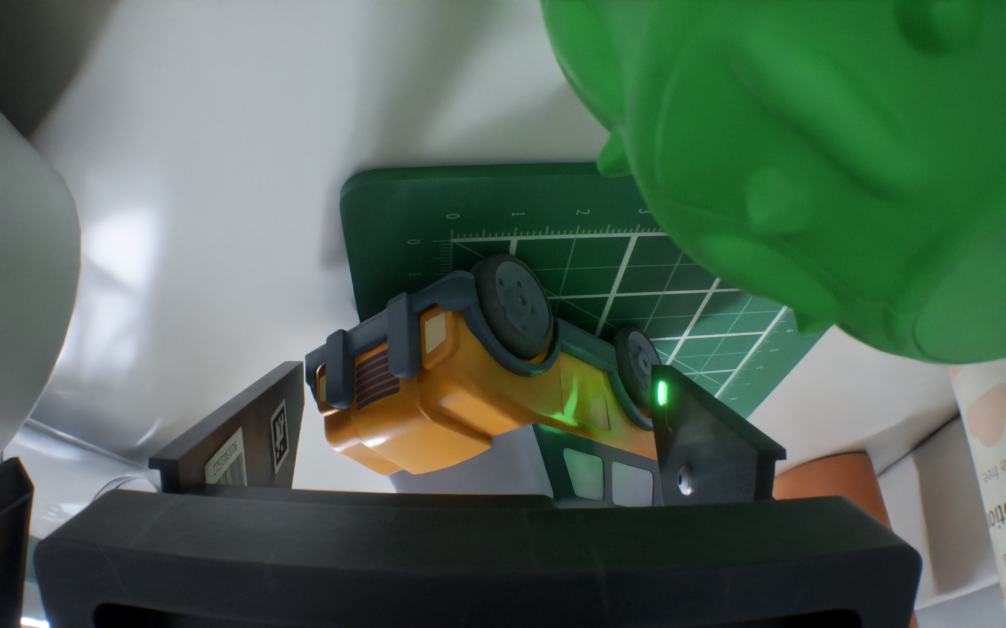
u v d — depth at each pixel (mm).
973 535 308
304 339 193
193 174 132
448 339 144
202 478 105
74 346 185
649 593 72
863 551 72
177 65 108
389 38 110
